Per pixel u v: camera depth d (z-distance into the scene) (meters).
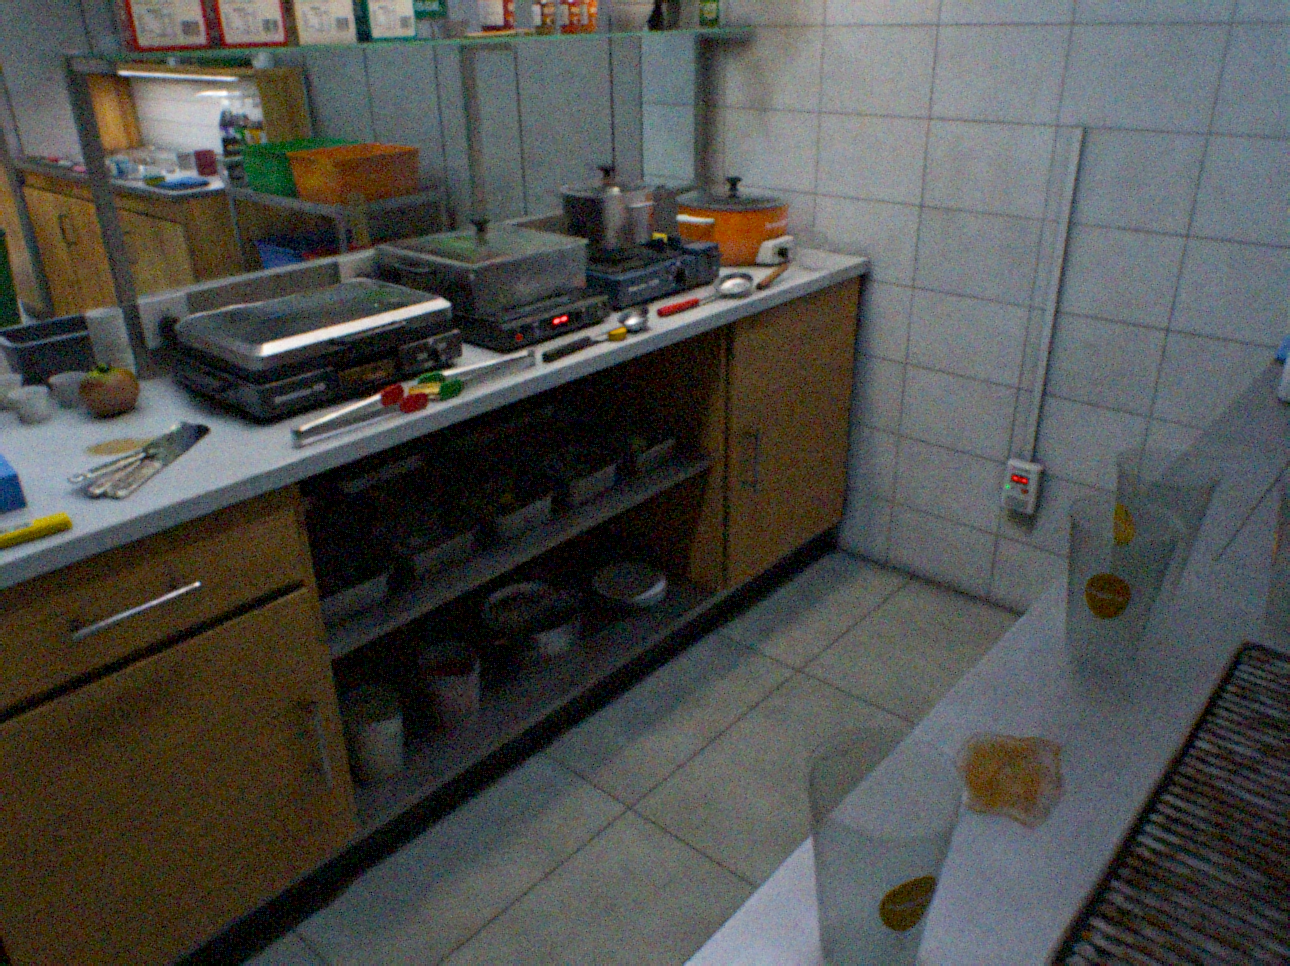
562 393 2.648
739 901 1.794
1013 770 0.758
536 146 3.243
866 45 2.398
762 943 0.622
